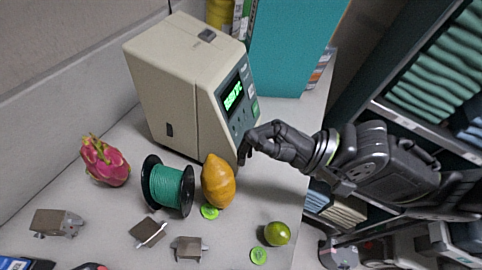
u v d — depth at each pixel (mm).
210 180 224
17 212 240
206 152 296
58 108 236
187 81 201
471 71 481
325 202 1145
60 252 234
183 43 221
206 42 234
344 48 738
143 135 337
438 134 591
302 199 368
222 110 227
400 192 248
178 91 216
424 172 216
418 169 210
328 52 454
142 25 303
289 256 310
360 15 650
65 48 227
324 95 556
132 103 350
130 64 208
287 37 365
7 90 195
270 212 337
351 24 677
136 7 292
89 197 270
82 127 276
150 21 314
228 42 247
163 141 312
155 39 210
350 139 180
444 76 505
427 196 247
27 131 215
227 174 225
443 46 463
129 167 264
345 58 763
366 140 183
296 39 373
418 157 215
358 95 643
